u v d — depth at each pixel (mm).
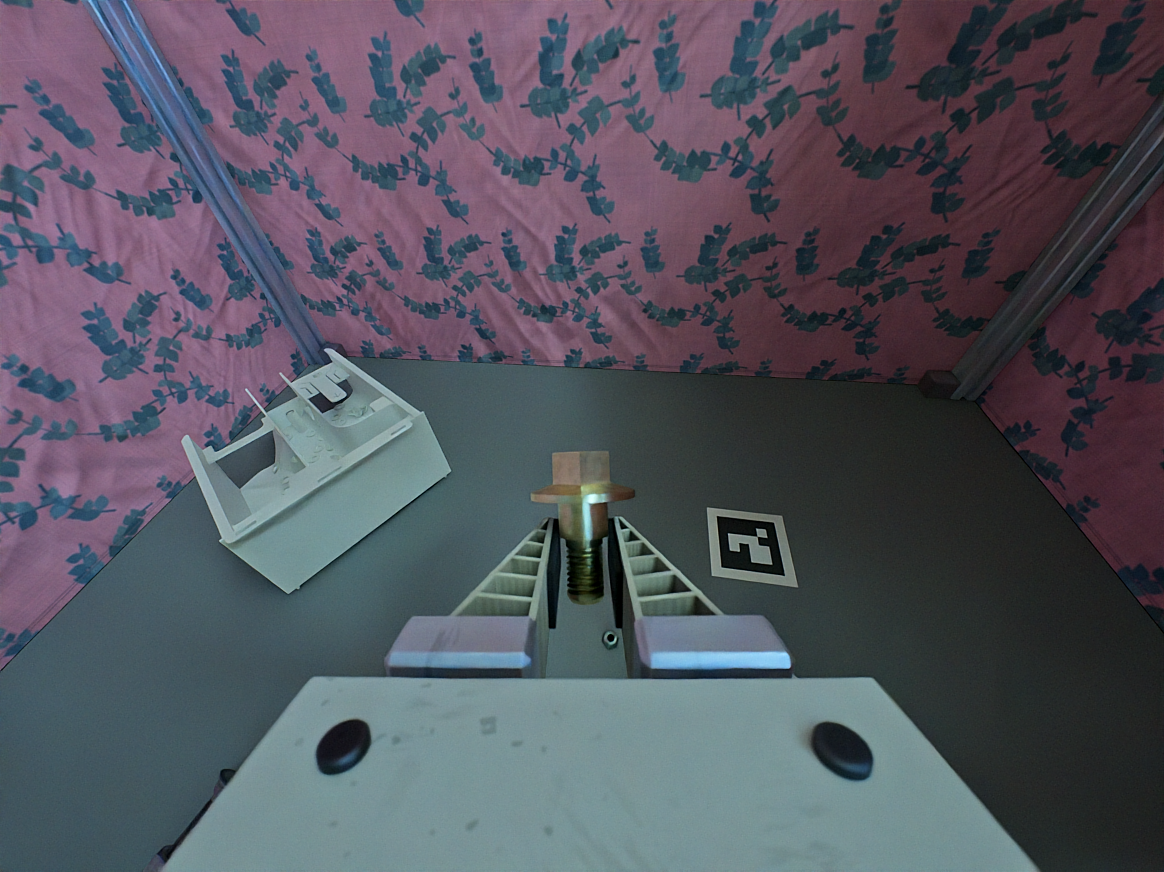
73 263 374
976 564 359
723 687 55
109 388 408
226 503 364
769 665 64
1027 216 386
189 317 479
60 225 363
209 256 496
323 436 484
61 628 368
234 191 492
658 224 449
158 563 412
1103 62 306
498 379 603
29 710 320
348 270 557
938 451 454
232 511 363
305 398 462
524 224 474
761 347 537
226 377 530
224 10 374
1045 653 306
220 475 425
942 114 345
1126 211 347
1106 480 358
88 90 373
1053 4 290
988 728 276
